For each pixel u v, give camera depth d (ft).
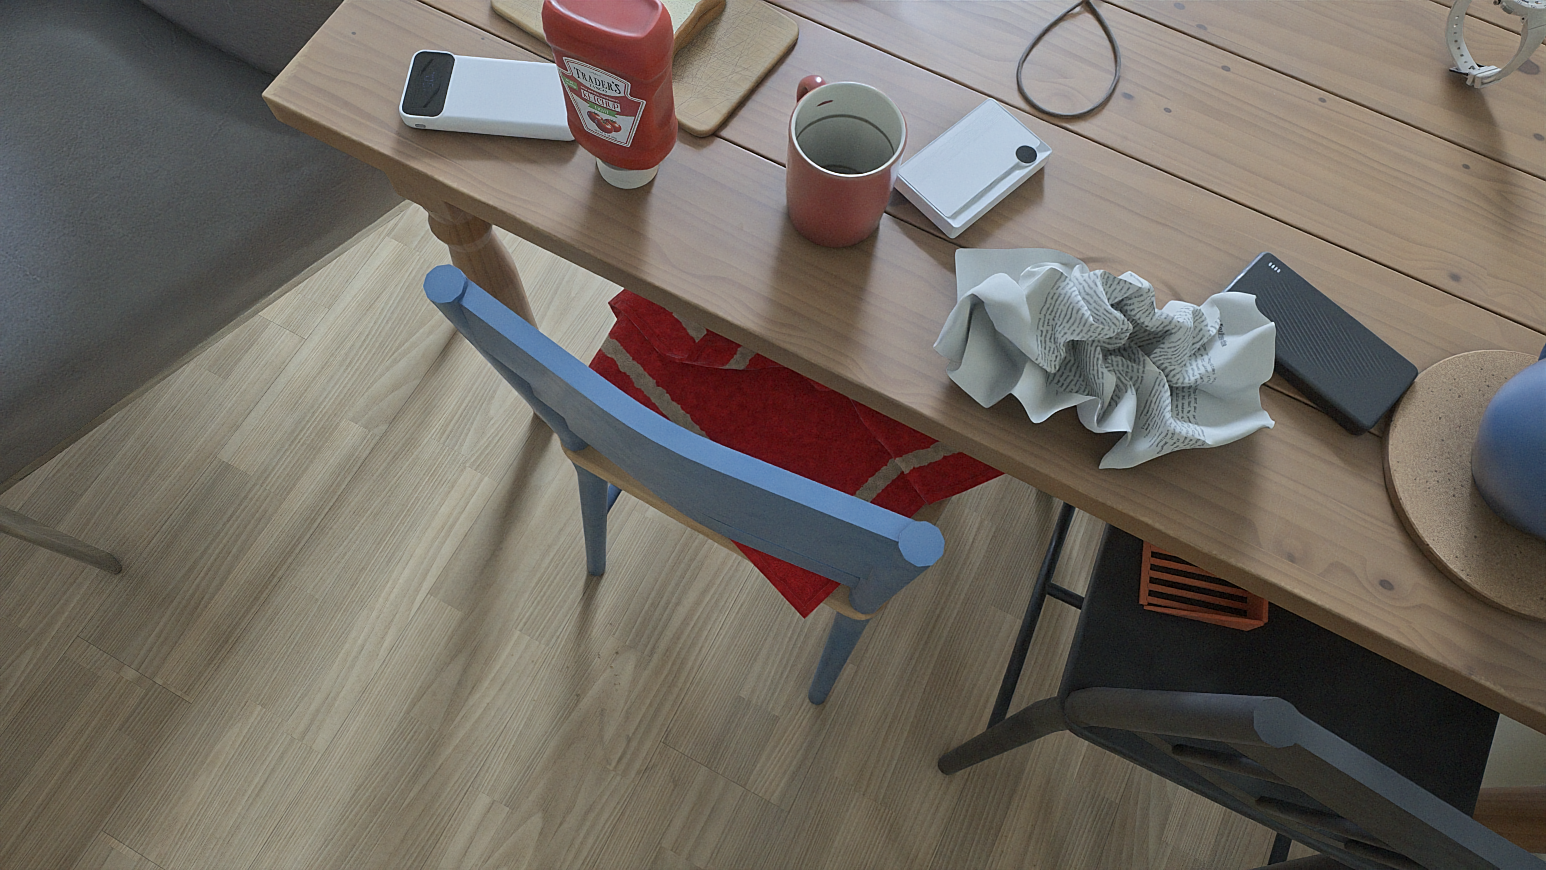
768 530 2.460
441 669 4.454
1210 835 4.300
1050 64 2.686
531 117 2.510
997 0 2.761
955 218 2.449
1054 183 2.548
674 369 3.347
